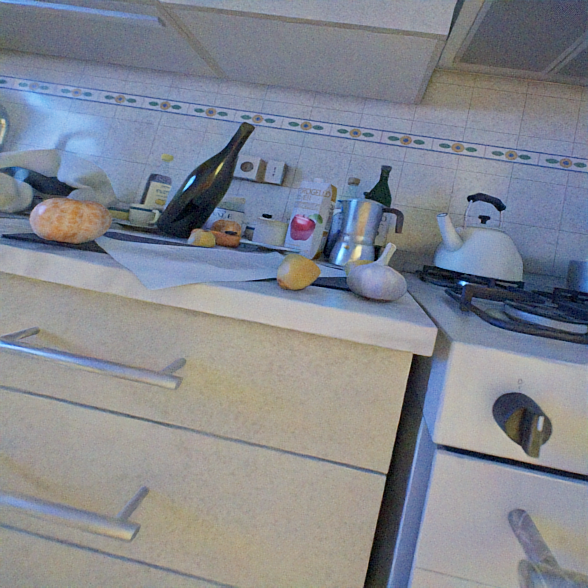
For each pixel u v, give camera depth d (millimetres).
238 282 309
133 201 940
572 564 237
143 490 294
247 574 284
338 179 912
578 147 884
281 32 689
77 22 793
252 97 961
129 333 319
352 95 941
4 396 318
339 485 289
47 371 319
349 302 303
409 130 919
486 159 895
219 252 479
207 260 385
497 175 887
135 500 283
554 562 204
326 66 800
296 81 912
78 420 310
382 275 316
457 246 636
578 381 258
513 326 311
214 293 279
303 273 302
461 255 628
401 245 877
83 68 1009
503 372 263
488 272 602
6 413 315
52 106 997
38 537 299
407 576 280
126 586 288
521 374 262
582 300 761
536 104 907
